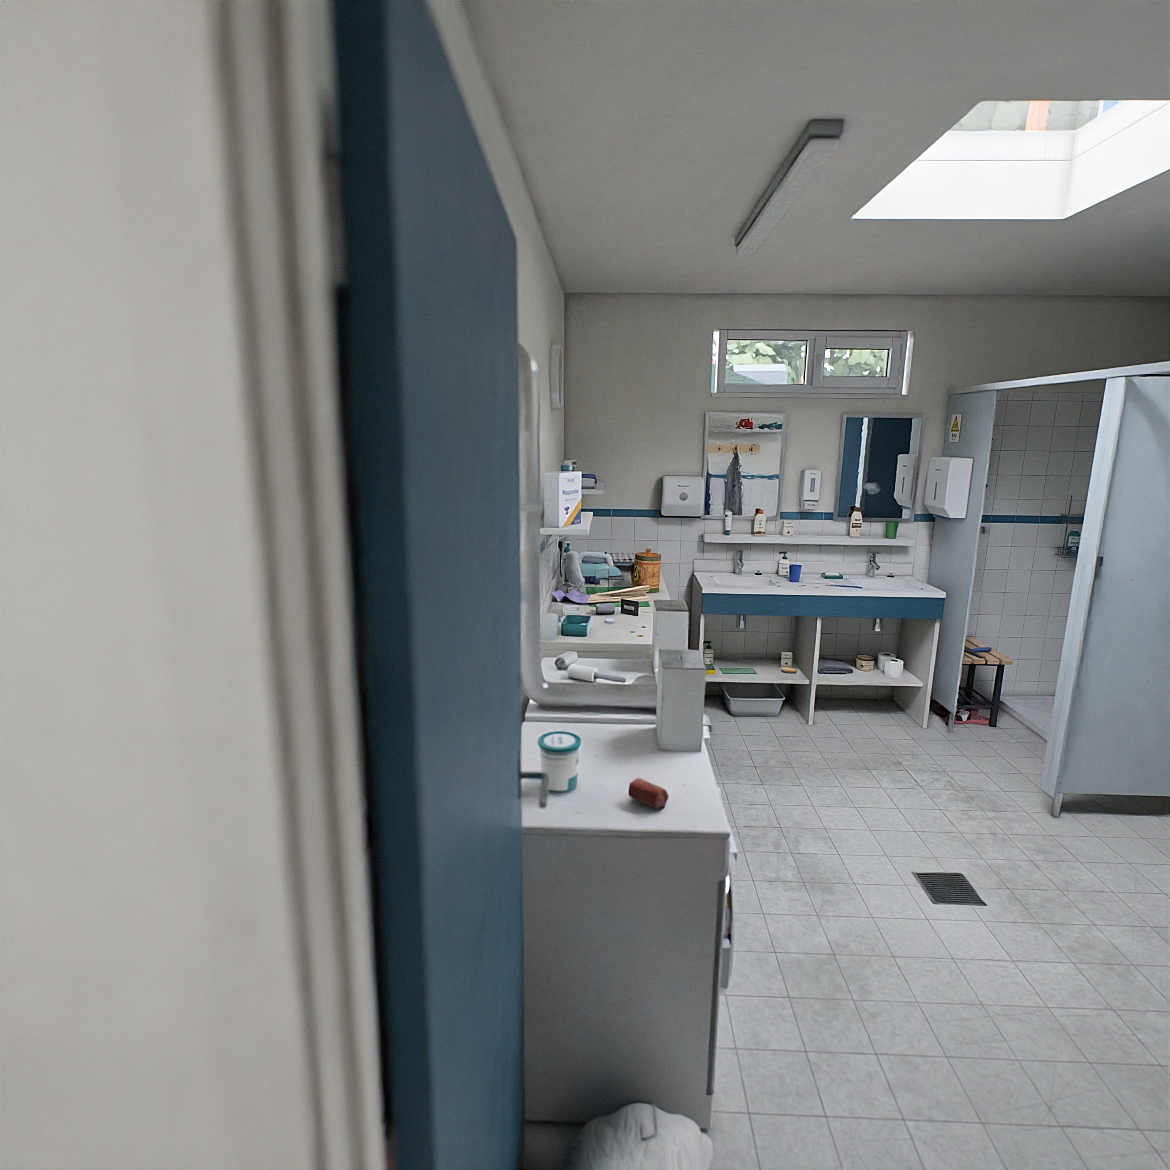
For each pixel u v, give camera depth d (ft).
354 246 1.623
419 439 1.864
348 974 1.650
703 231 9.682
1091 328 13.930
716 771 12.281
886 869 9.575
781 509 14.905
